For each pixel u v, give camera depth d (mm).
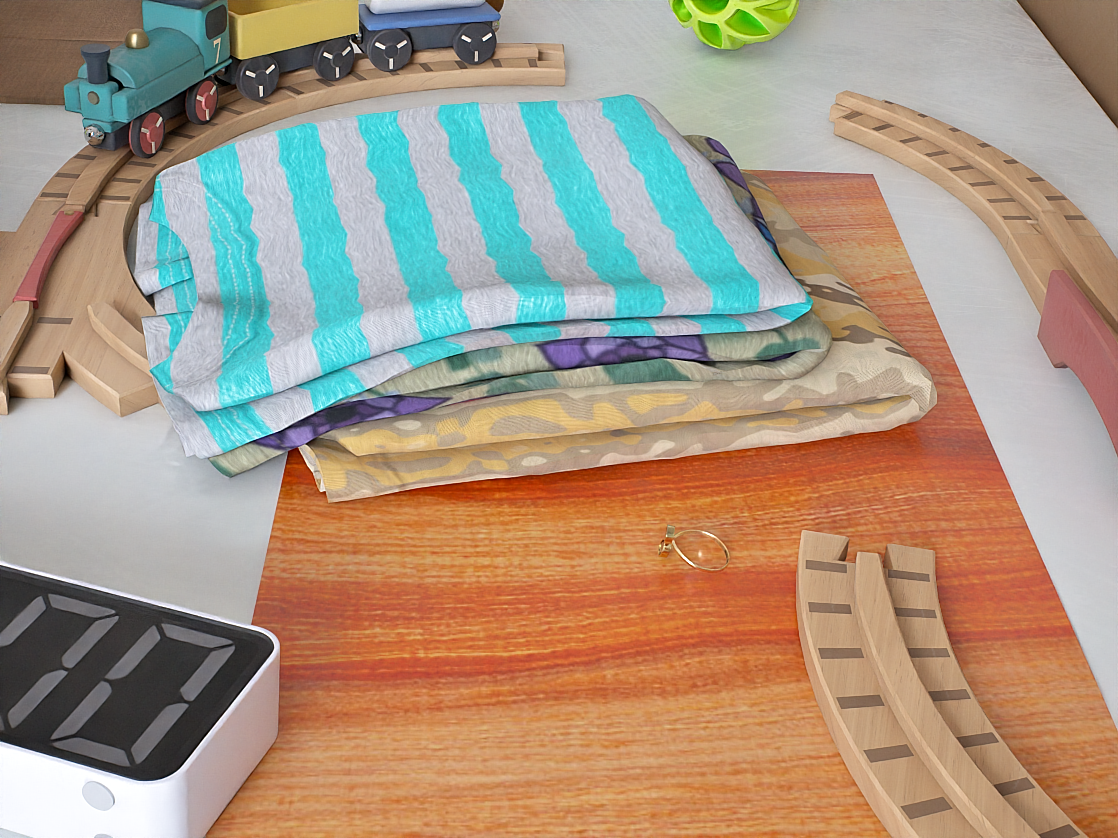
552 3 1000
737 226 628
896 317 679
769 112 866
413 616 503
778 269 601
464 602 509
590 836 430
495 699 473
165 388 565
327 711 466
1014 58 955
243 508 547
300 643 490
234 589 511
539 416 563
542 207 663
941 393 629
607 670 486
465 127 705
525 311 564
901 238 745
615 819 436
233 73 814
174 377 571
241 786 440
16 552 521
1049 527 559
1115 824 443
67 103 737
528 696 475
